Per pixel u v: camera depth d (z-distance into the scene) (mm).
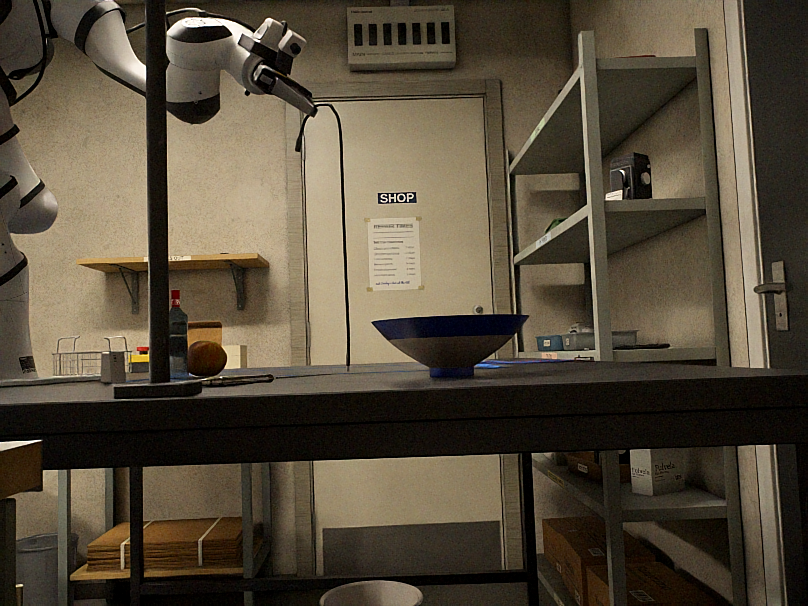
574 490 1970
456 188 2891
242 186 2864
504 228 2872
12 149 1308
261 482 2781
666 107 2023
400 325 795
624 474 1986
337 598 1948
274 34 1235
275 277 2841
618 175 1827
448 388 590
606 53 2519
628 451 2103
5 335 1240
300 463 2778
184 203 2852
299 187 2858
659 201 1727
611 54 2468
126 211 2842
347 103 2903
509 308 2848
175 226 2844
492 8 2951
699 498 1761
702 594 1757
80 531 2746
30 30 1313
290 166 2863
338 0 2933
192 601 2659
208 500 2770
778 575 1536
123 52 1317
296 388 680
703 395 586
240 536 2455
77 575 2320
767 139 1540
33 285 2809
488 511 2800
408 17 2860
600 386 587
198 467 2778
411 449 596
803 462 609
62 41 2885
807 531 607
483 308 2858
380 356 2831
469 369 840
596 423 595
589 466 2050
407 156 2894
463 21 2943
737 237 1652
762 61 1549
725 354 1701
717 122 1728
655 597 1748
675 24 1945
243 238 2849
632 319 2353
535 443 595
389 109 2906
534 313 2863
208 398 591
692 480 1938
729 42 1657
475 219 2884
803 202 1419
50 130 2857
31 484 489
